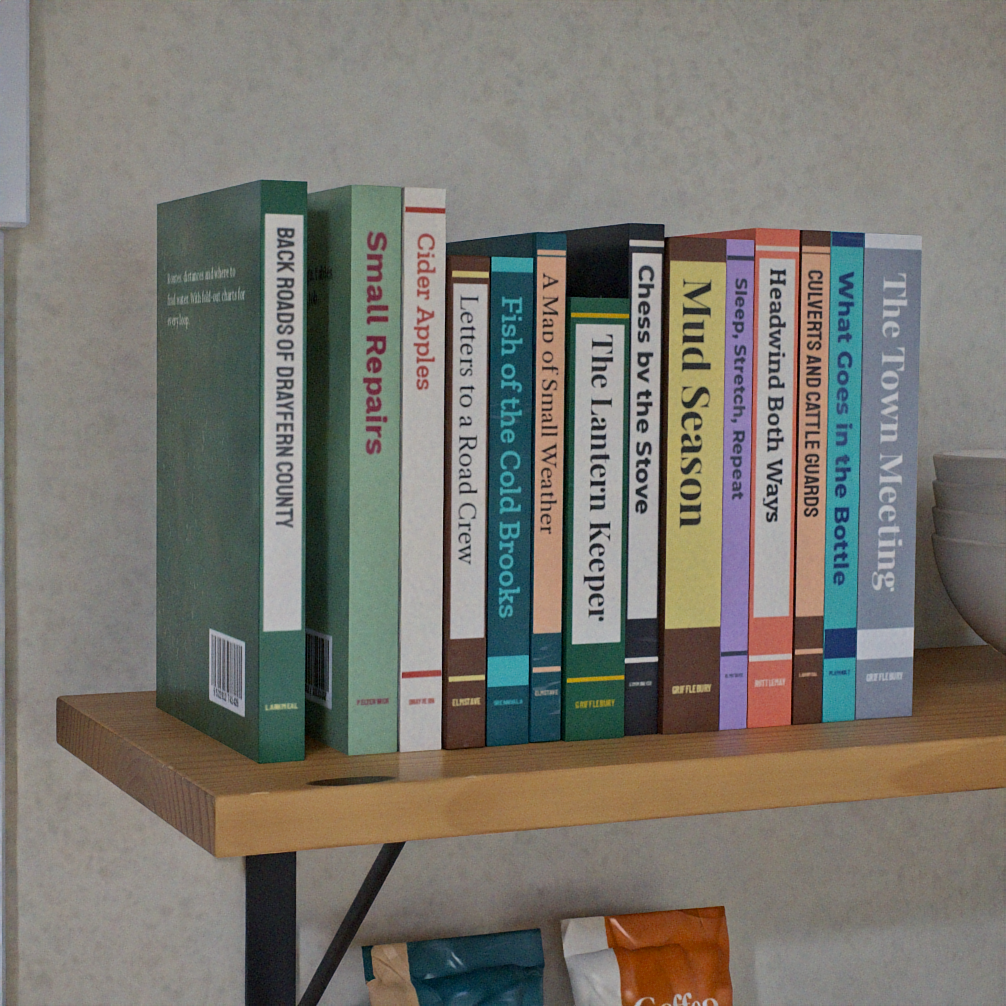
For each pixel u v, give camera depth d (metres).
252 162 0.977
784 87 1.091
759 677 0.882
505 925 1.051
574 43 1.040
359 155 0.998
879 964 1.145
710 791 0.814
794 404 0.882
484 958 0.970
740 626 0.876
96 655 0.959
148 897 0.975
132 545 0.963
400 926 1.028
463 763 0.797
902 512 0.908
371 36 0.997
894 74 1.118
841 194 1.108
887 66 1.116
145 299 0.960
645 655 0.861
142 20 0.952
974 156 1.141
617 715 0.854
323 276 0.828
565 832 1.062
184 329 0.872
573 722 0.846
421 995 0.953
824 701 0.896
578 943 0.999
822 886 1.127
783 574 0.884
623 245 0.852
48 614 0.949
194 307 0.859
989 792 1.168
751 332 0.871
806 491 0.886
